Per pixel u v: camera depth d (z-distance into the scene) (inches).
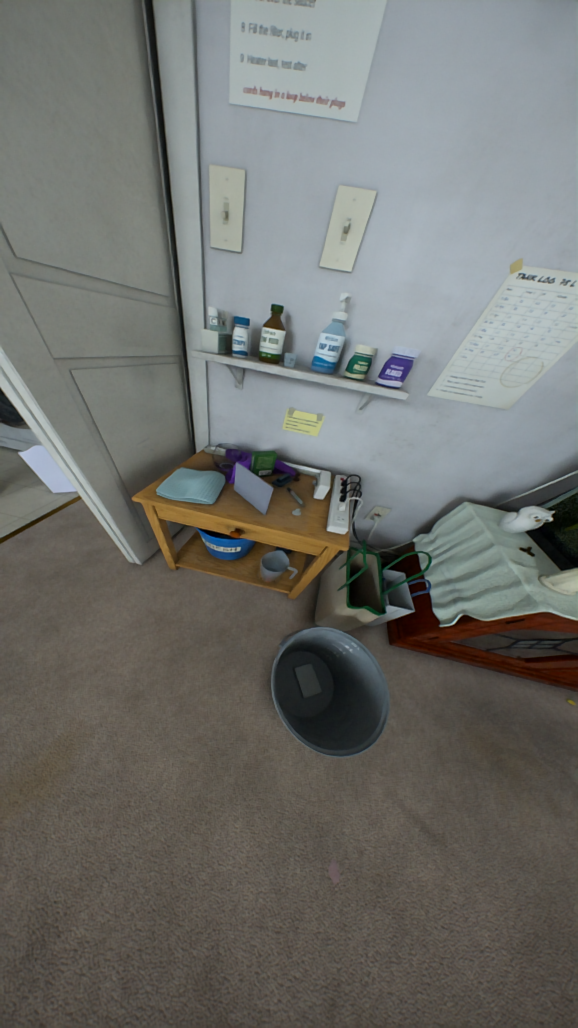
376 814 21.67
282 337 20.88
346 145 14.85
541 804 23.82
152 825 19.39
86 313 16.45
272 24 12.61
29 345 14.48
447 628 26.63
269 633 33.13
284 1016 14.69
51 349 15.54
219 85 14.21
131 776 21.24
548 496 30.86
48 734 22.47
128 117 14.13
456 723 28.13
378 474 33.77
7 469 52.93
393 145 14.53
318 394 26.93
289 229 17.97
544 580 19.82
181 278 21.21
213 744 23.63
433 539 33.31
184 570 39.15
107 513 26.61
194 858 18.50
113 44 12.41
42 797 19.65
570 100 12.54
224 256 19.84
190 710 25.40
